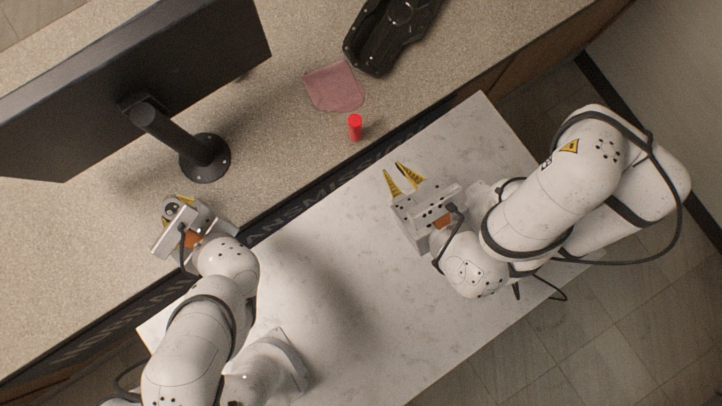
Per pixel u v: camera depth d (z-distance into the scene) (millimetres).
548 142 1996
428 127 1027
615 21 1718
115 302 982
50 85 605
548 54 1553
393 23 1065
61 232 1002
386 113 1038
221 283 587
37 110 615
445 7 1073
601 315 1895
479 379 1861
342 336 965
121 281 988
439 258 644
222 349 516
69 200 1012
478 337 964
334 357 959
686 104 1650
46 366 1185
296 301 975
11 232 1002
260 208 1009
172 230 679
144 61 661
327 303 974
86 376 1864
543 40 1293
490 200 747
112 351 1714
